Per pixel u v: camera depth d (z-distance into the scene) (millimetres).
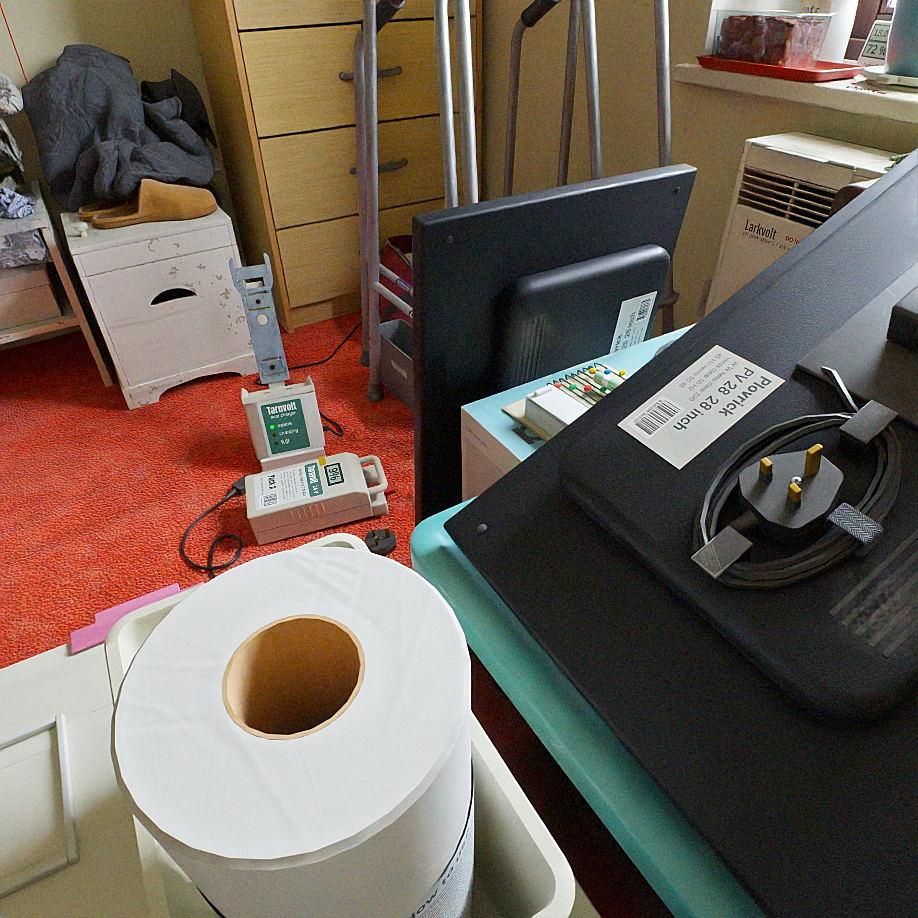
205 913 292
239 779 169
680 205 760
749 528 354
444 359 713
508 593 433
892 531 337
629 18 1212
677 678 361
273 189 1512
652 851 325
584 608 407
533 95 1528
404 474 1256
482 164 1815
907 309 381
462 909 273
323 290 1725
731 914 301
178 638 205
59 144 1348
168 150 1405
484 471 734
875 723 302
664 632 380
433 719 183
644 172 716
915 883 270
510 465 673
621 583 409
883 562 329
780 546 355
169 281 1355
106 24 1459
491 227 631
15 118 1464
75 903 357
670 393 449
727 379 439
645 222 746
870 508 337
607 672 377
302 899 167
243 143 1492
